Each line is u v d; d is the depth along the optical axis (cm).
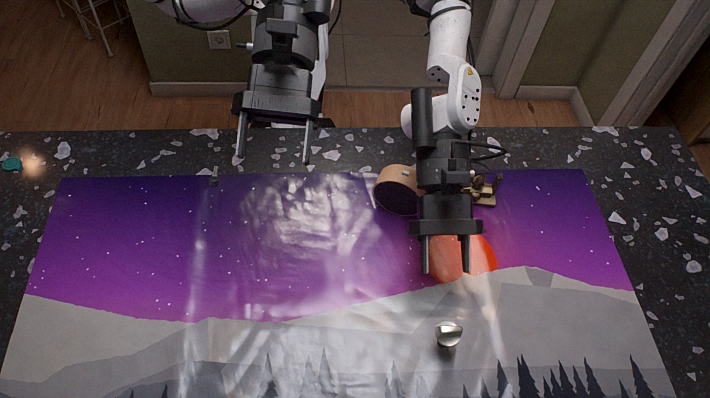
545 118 229.4
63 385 76.0
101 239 91.0
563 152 112.0
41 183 97.2
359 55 245.4
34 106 211.4
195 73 212.3
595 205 103.9
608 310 90.1
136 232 92.4
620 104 198.2
